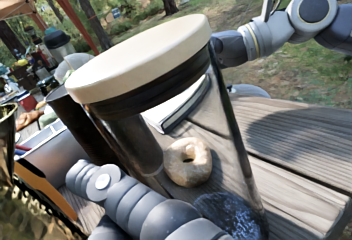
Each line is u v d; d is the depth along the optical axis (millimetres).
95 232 85
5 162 138
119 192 83
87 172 100
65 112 276
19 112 1387
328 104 1411
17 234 142
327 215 228
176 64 111
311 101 1499
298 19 324
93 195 88
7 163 140
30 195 165
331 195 242
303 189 260
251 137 368
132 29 10980
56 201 345
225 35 354
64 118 284
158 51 107
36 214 159
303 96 1576
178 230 63
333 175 259
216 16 5192
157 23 8866
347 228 837
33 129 941
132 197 80
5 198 143
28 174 312
